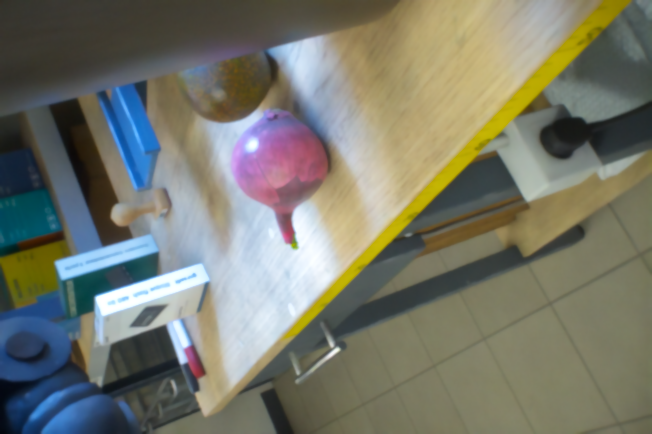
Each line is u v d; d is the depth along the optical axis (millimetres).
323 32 410
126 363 2883
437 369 2147
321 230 587
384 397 2503
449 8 380
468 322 1941
